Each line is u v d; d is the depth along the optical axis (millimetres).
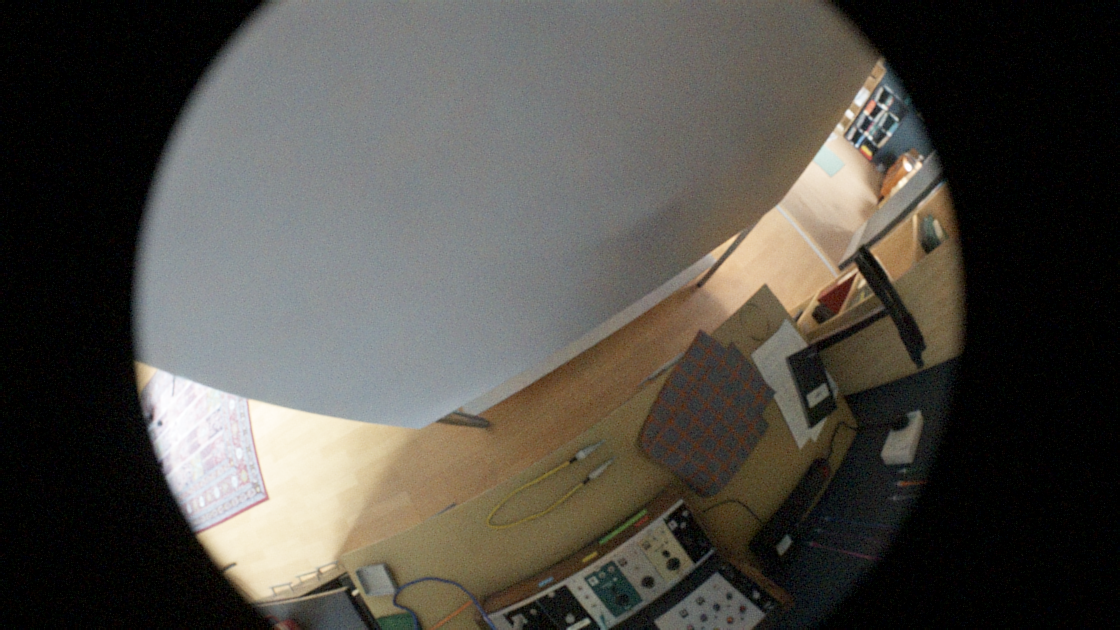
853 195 2211
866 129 2742
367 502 1025
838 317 644
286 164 83
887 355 489
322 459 1090
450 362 361
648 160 235
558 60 116
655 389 579
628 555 371
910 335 335
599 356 1368
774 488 466
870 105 2264
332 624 290
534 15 89
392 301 202
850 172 2489
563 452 526
